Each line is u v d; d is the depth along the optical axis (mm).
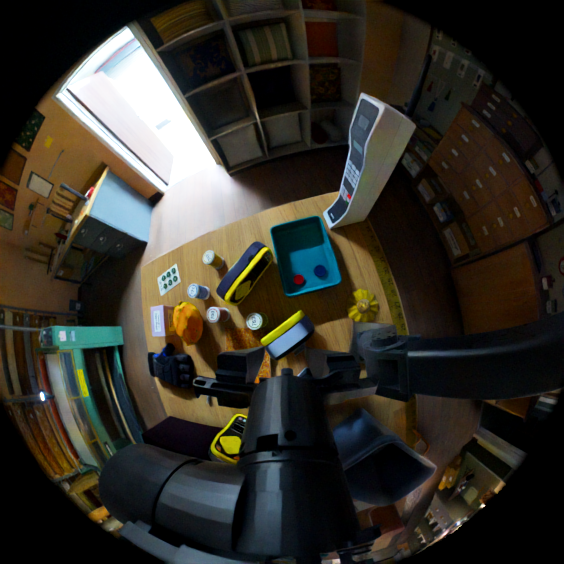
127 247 1470
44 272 1003
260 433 57
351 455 136
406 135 102
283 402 77
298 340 171
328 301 299
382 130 101
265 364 290
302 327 176
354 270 300
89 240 1007
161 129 2608
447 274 1007
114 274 1673
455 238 853
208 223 1466
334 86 711
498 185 280
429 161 761
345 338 281
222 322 324
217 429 261
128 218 1291
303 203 343
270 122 1105
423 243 1097
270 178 1450
